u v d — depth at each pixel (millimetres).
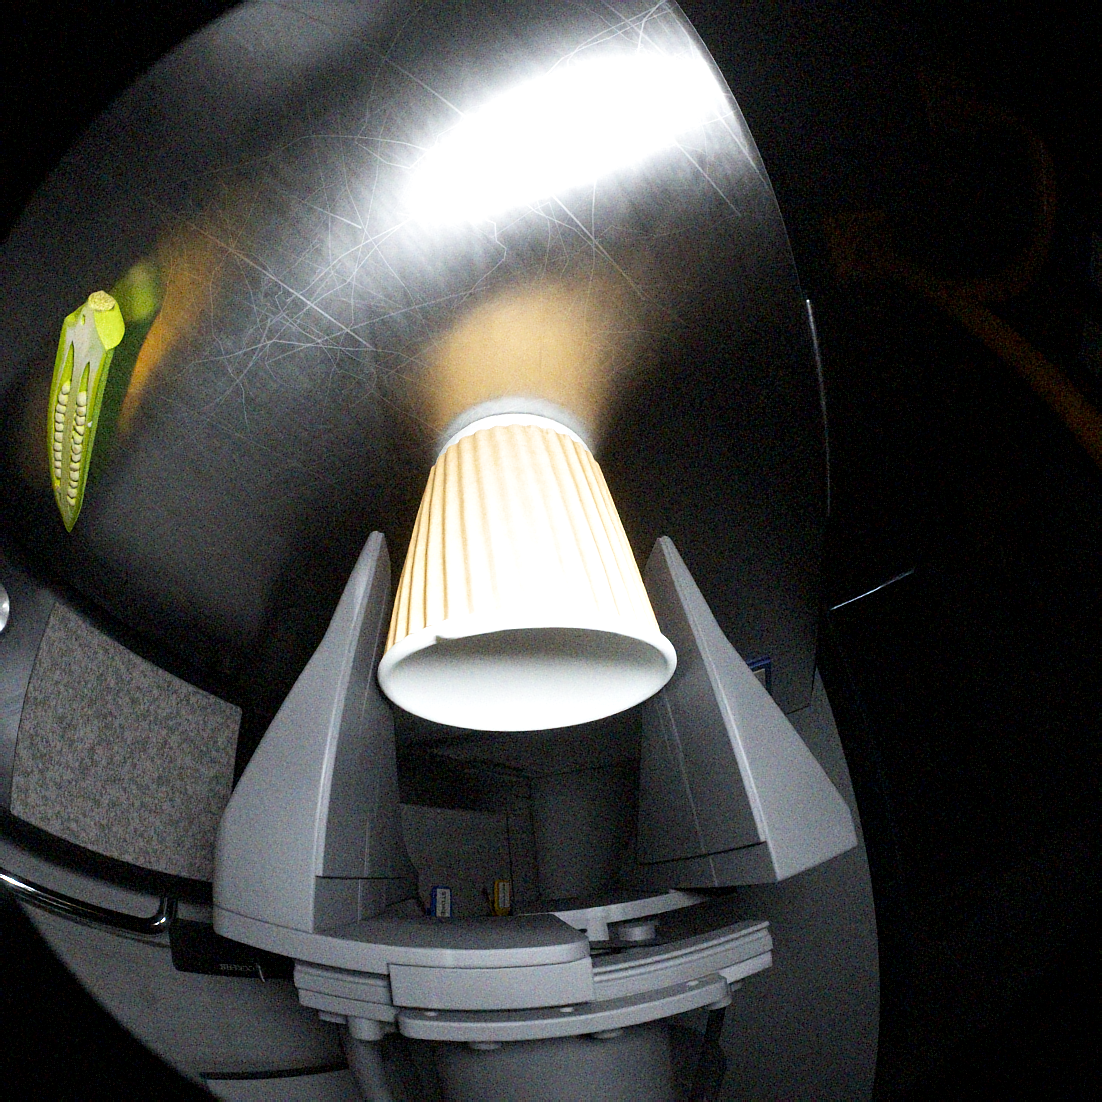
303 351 84
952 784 1509
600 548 83
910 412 1248
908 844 1489
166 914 102
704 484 135
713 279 81
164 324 65
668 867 91
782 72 403
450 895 342
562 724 110
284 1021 139
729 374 102
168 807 126
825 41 274
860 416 1274
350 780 64
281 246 62
